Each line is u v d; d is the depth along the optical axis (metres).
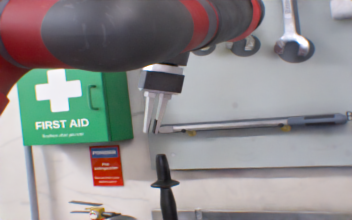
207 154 1.255
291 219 1.179
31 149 1.475
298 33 1.154
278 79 1.176
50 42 0.461
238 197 1.260
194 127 1.234
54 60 0.486
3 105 0.524
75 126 1.300
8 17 0.481
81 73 1.287
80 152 1.453
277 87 1.177
